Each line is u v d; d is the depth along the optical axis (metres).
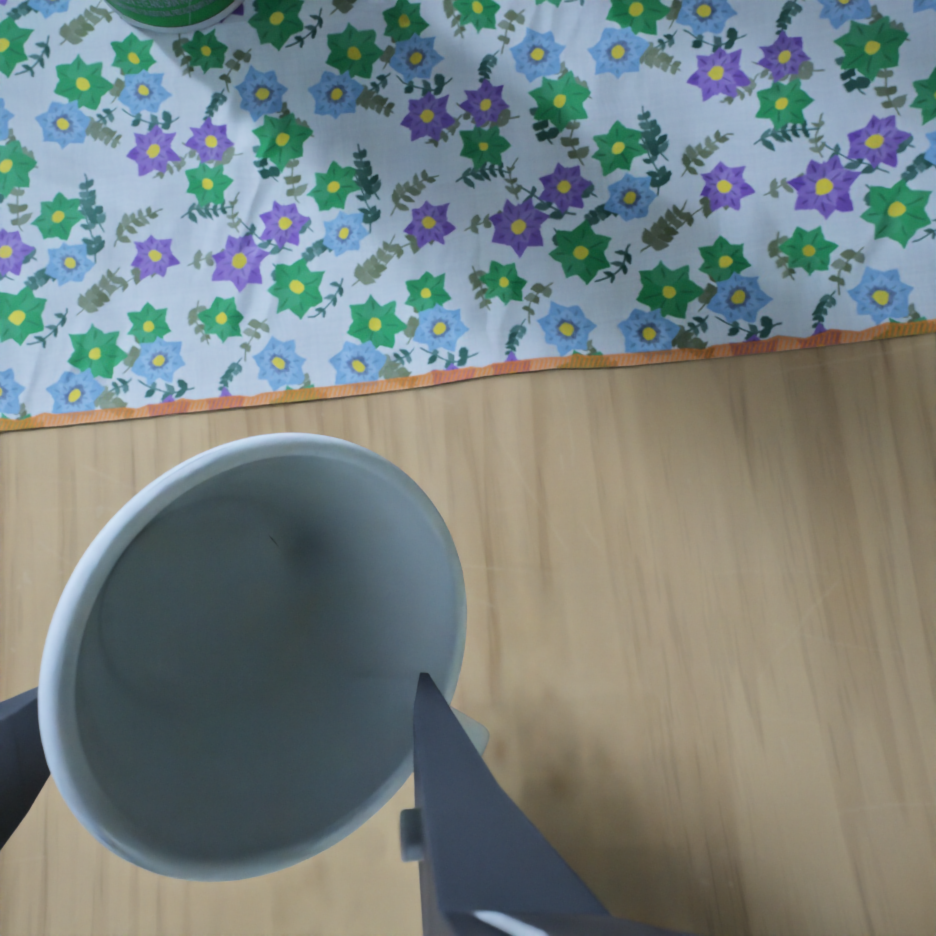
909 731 0.195
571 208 0.221
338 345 0.221
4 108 0.241
